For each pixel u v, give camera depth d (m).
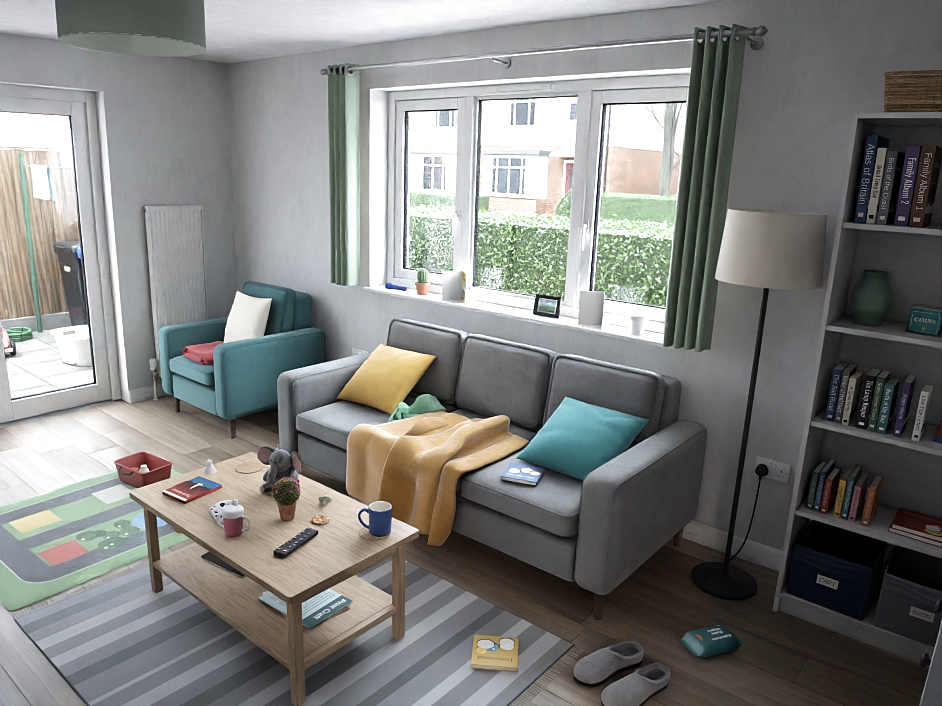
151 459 3.746
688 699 2.255
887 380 2.447
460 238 4.060
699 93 2.807
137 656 2.354
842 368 2.503
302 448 3.622
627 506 2.522
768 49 2.702
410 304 4.202
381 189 4.328
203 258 5.033
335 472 3.476
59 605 2.606
